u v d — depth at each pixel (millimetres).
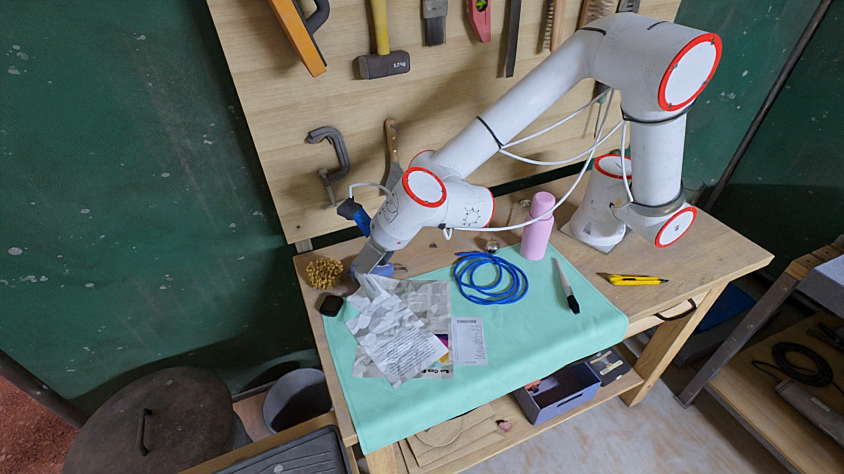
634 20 653
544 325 930
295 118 894
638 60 627
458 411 852
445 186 667
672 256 1082
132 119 888
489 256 1090
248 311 1371
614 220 1070
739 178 2003
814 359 1561
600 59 688
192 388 1187
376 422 773
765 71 1664
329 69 858
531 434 1397
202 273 1207
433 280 1045
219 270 1224
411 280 1048
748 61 1584
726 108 1718
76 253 1019
